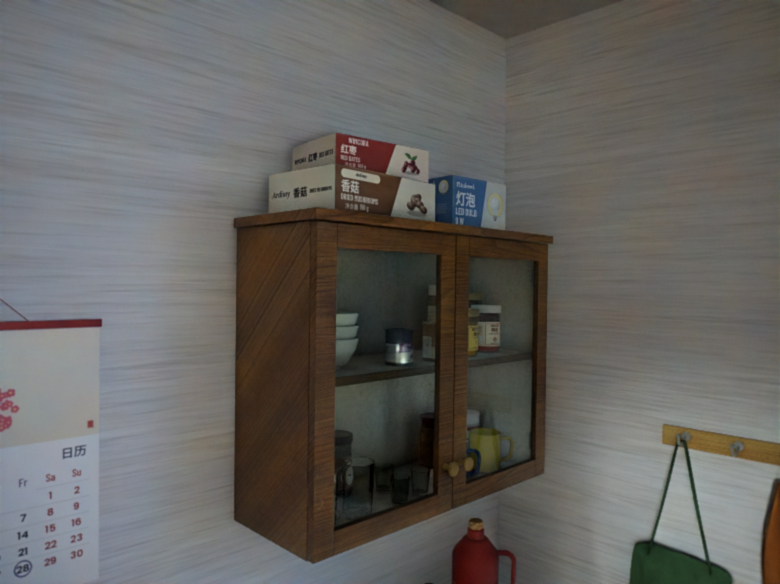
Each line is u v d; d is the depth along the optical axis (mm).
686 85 1504
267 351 1140
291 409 1083
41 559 989
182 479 1166
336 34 1417
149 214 1114
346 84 1441
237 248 1222
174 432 1154
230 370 1236
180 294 1159
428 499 1245
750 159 1401
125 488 1090
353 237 1092
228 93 1223
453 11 1707
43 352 988
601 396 1663
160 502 1136
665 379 1539
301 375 1062
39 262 987
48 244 996
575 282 1722
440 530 1709
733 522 1422
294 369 1077
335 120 1419
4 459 950
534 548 1813
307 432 1049
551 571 1771
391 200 1212
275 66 1301
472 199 1462
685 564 1457
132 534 1100
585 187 1701
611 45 1646
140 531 1110
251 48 1258
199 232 1184
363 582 1504
